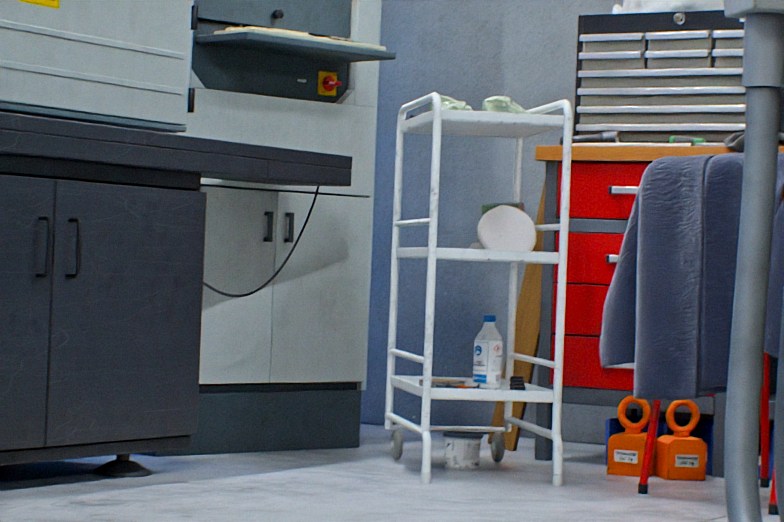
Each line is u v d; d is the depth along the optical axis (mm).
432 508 4283
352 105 5561
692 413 5140
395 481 4790
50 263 4258
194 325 4744
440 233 6349
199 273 4754
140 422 4584
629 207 5345
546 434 4920
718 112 5351
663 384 4632
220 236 5251
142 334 4580
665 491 4812
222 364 5266
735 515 3027
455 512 4229
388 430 6266
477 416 6264
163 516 3976
